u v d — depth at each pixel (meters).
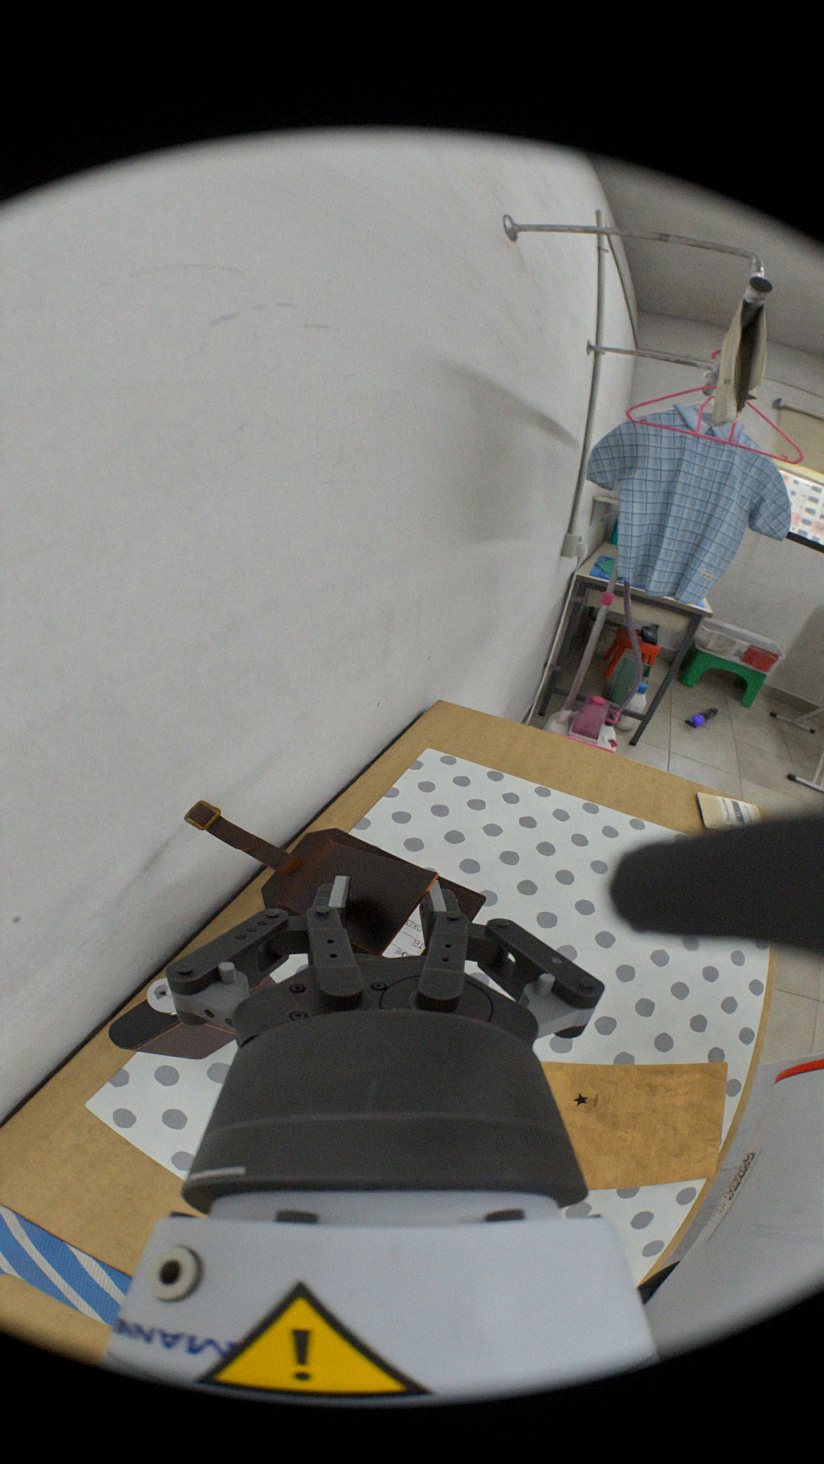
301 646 0.327
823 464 1.142
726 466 0.574
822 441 1.037
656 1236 0.108
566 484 0.861
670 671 1.546
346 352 0.180
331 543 0.292
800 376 0.795
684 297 0.645
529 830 0.447
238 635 0.264
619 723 1.961
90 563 0.157
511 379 0.371
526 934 0.151
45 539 0.132
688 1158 0.165
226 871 0.376
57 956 0.228
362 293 0.143
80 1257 0.085
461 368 0.282
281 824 0.429
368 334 0.179
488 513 0.519
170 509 0.174
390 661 0.475
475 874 0.405
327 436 0.223
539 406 0.490
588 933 0.350
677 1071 0.233
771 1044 0.771
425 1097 0.054
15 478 0.104
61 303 0.054
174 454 0.154
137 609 0.192
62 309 0.057
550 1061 0.259
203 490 0.182
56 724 0.182
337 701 0.416
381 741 0.560
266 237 0.070
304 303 0.128
